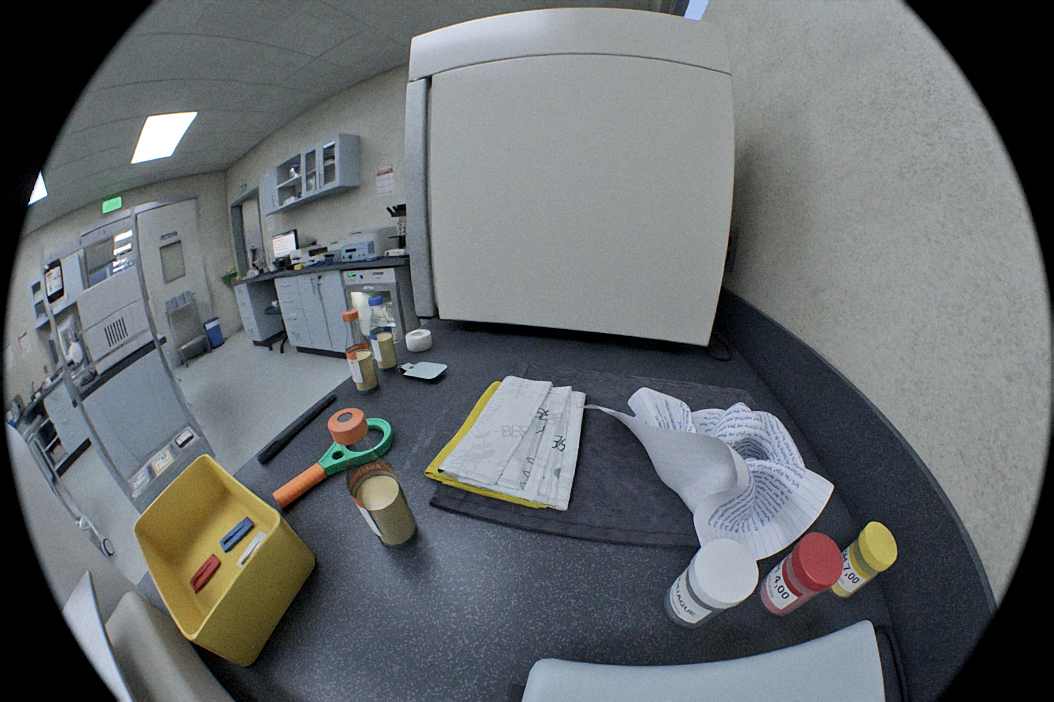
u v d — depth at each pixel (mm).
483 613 151
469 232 467
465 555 190
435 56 312
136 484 426
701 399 366
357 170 2170
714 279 408
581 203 408
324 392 1986
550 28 263
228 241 2919
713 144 308
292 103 1608
